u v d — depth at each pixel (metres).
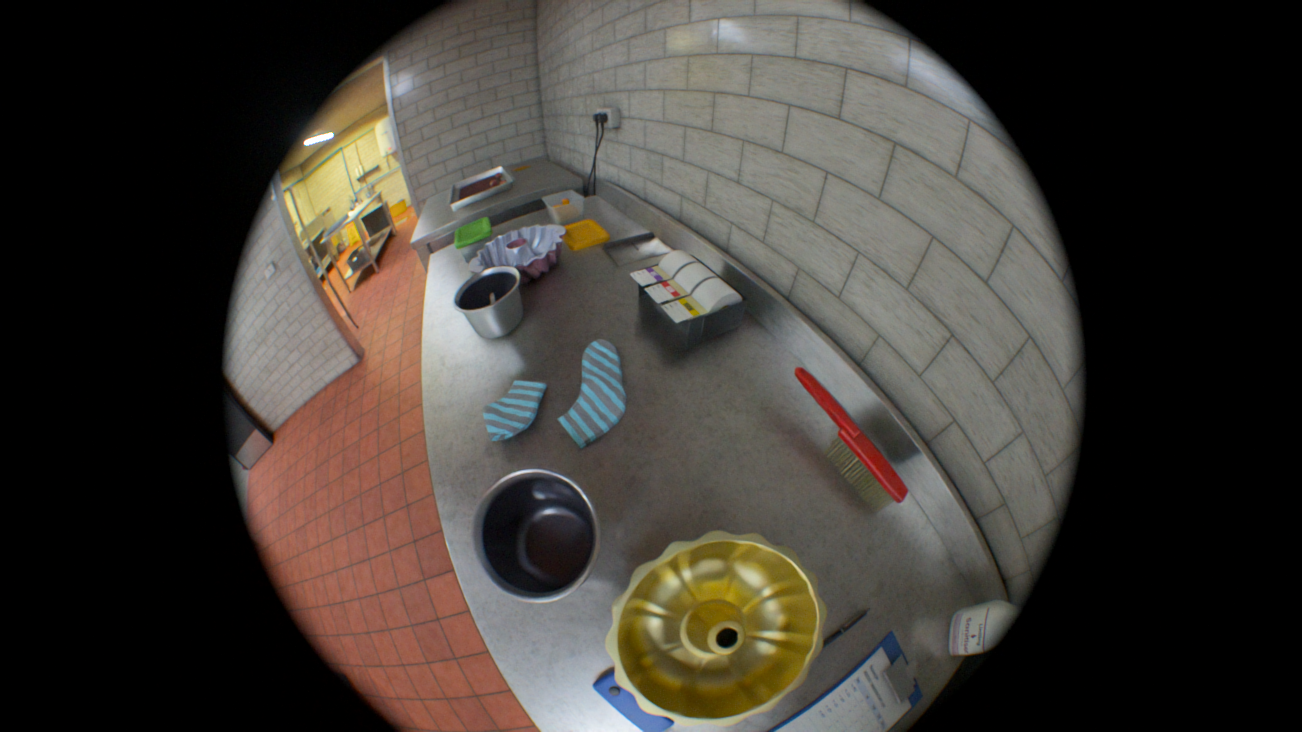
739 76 0.358
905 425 0.382
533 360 0.556
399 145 0.934
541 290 0.686
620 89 0.658
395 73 0.515
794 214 0.465
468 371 0.539
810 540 0.364
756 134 0.426
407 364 1.667
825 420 0.482
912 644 0.219
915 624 0.242
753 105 0.385
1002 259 0.165
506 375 0.534
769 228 0.535
